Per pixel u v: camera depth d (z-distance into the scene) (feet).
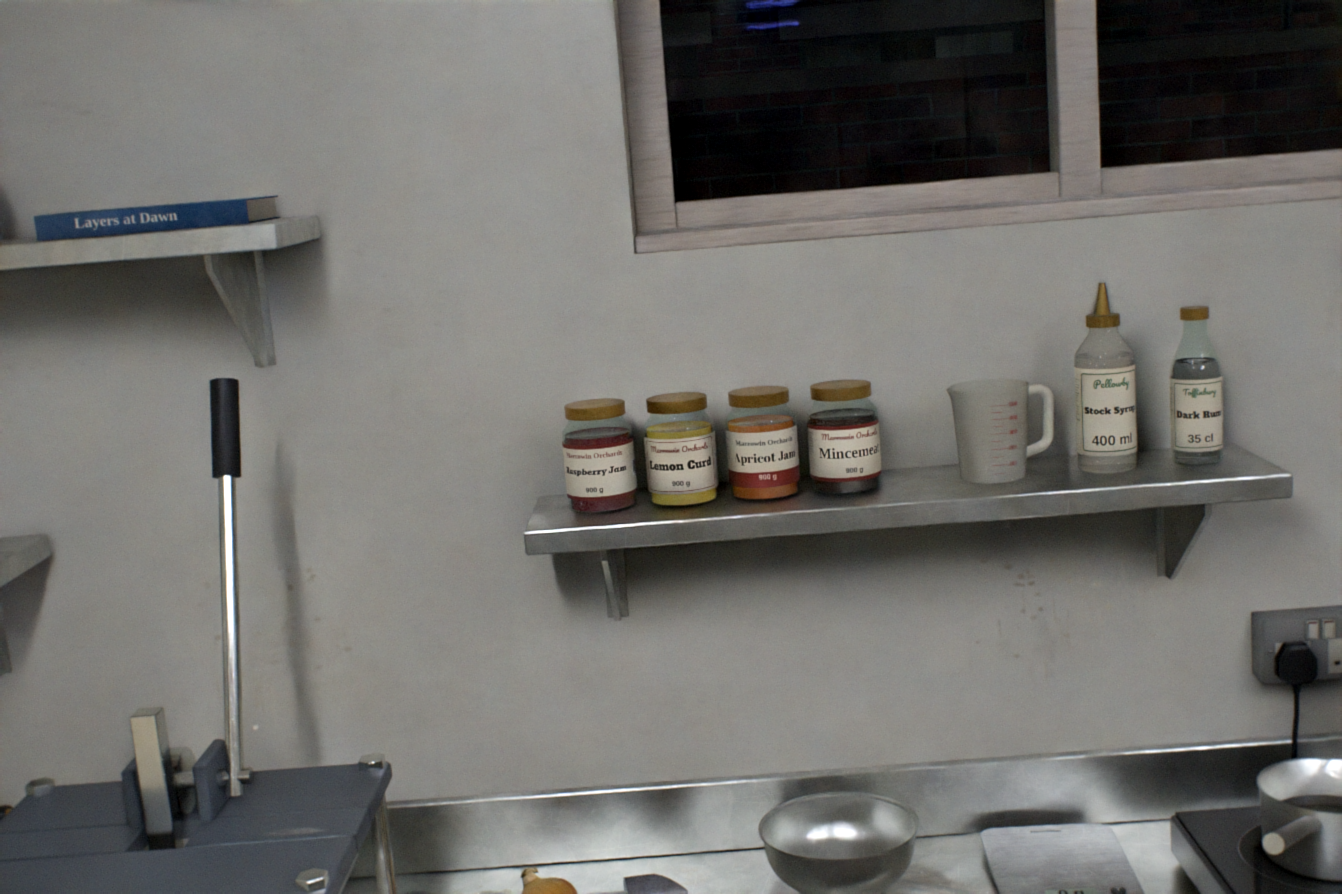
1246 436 6.704
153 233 5.847
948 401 6.680
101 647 6.890
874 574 6.820
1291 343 6.631
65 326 6.631
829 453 6.263
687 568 6.817
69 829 5.621
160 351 6.650
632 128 6.957
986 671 6.899
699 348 6.641
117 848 5.424
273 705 6.937
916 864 6.711
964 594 6.835
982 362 6.649
